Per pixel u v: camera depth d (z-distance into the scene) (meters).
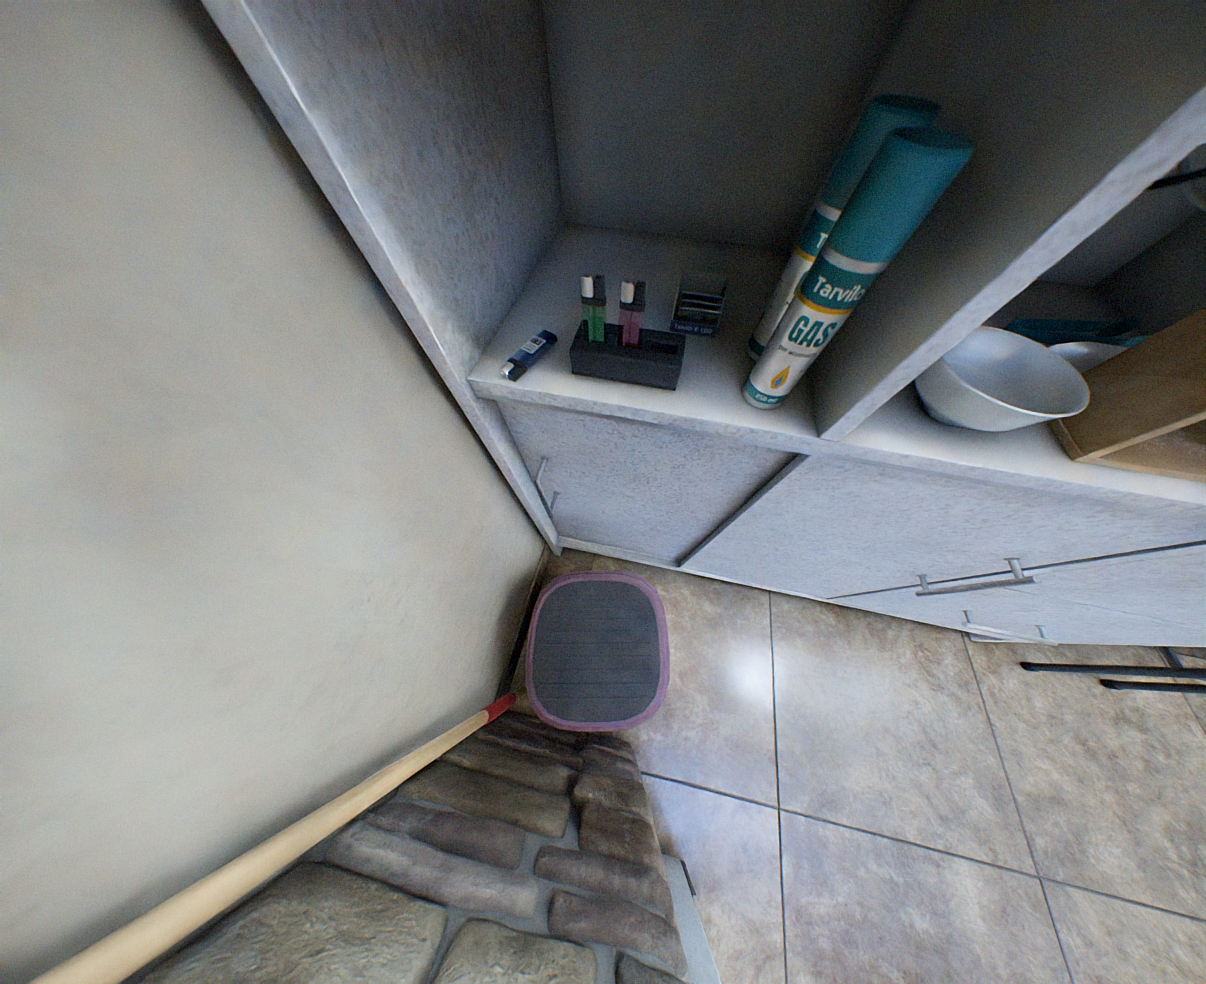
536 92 0.327
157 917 0.155
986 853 0.671
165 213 0.131
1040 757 0.753
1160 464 0.261
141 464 0.138
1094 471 0.266
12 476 0.110
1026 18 0.161
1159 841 0.686
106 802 0.147
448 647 0.448
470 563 0.464
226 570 0.175
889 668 0.839
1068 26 0.141
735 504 0.476
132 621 0.144
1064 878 0.656
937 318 0.179
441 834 0.321
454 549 0.412
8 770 0.120
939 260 0.185
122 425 0.131
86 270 0.116
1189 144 0.108
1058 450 0.276
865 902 0.633
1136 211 0.348
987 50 0.180
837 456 0.294
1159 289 0.356
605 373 0.299
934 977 0.589
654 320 0.356
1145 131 0.110
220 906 0.176
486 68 0.249
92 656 0.135
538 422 0.386
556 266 0.408
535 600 0.883
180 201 0.135
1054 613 0.548
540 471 0.455
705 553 0.669
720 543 0.591
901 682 0.823
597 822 0.399
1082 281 0.410
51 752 0.129
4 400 0.106
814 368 0.306
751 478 0.401
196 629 0.168
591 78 0.343
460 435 0.375
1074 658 0.860
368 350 0.235
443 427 0.340
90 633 0.133
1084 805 0.713
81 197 0.112
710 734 0.761
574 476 0.505
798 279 0.250
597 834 0.375
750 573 0.739
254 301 0.165
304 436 0.202
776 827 0.684
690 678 0.817
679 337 0.295
